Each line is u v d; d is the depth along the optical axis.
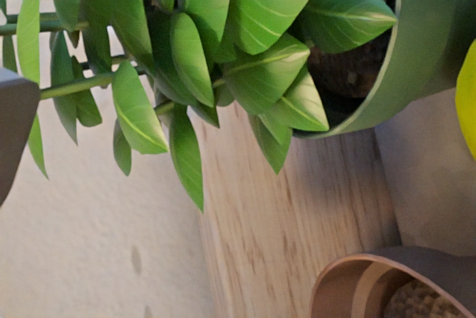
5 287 0.254
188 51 0.137
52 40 0.179
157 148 0.128
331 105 0.197
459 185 0.223
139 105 0.129
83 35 0.162
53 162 0.268
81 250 0.266
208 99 0.137
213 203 0.251
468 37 0.154
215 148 0.256
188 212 0.283
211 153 0.255
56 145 0.270
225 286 0.248
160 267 0.275
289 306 0.254
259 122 0.179
